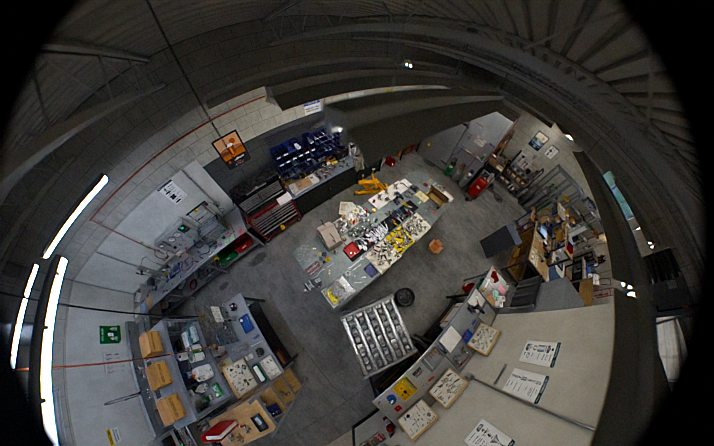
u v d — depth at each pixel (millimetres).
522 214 3912
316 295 2906
